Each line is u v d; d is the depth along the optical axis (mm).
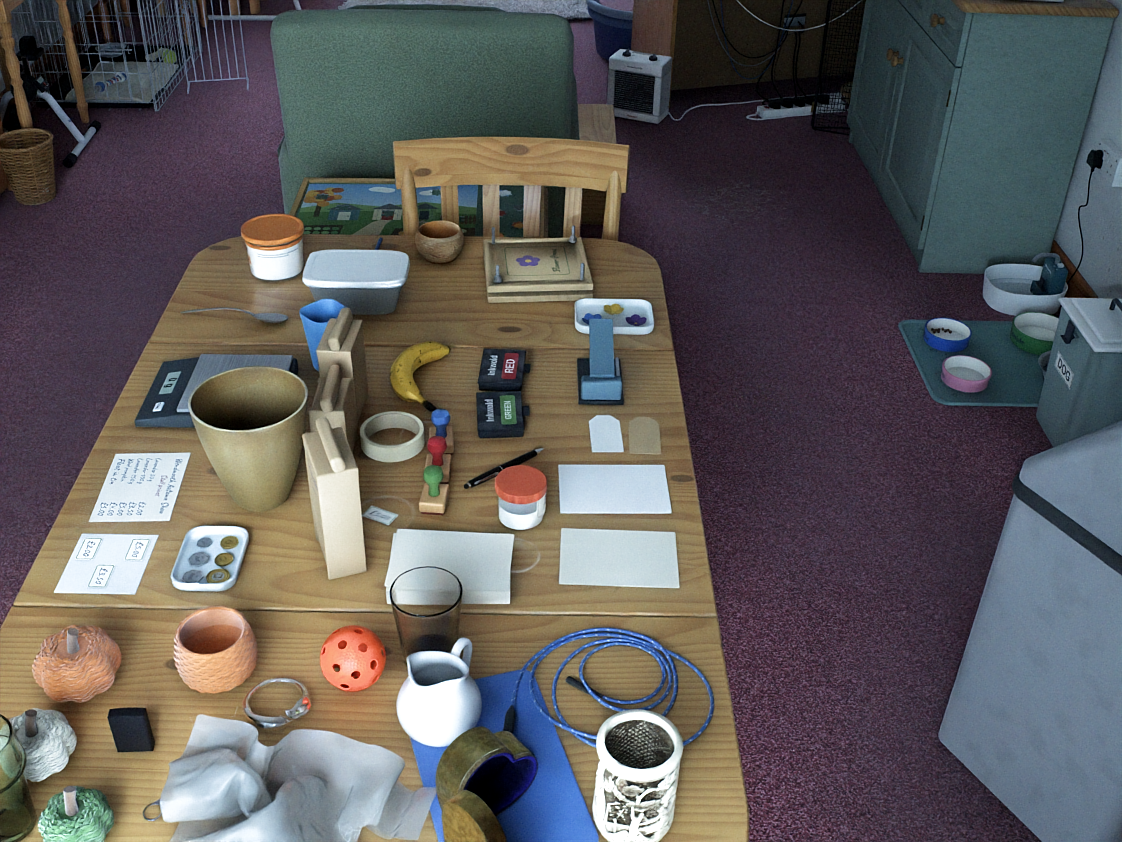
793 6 4816
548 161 2262
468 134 2940
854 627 2465
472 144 2242
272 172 4290
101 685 1289
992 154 3529
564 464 1668
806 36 4910
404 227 2288
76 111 4757
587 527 1559
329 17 2763
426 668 1273
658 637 1398
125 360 3247
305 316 1821
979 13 3288
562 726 1277
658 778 1096
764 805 2099
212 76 4982
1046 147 3515
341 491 1393
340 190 2829
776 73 4964
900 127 3901
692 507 1596
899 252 3867
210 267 2124
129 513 1561
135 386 1807
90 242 3818
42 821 1128
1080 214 3559
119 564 1480
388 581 1434
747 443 2988
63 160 4284
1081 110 3449
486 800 1193
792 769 2164
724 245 3880
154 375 1833
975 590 2562
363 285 1946
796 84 5164
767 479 2869
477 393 1779
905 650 2413
